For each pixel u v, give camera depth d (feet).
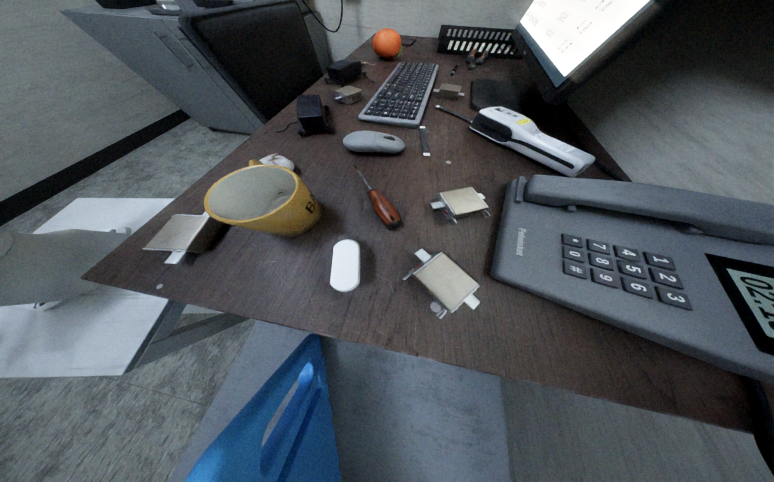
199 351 2.062
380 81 1.739
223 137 4.528
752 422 0.460
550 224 0.698
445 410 0.800
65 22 3.003
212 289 0.610
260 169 0.611
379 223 0.784
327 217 0.795
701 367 0.523
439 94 1.522
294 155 1.042
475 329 0.563
